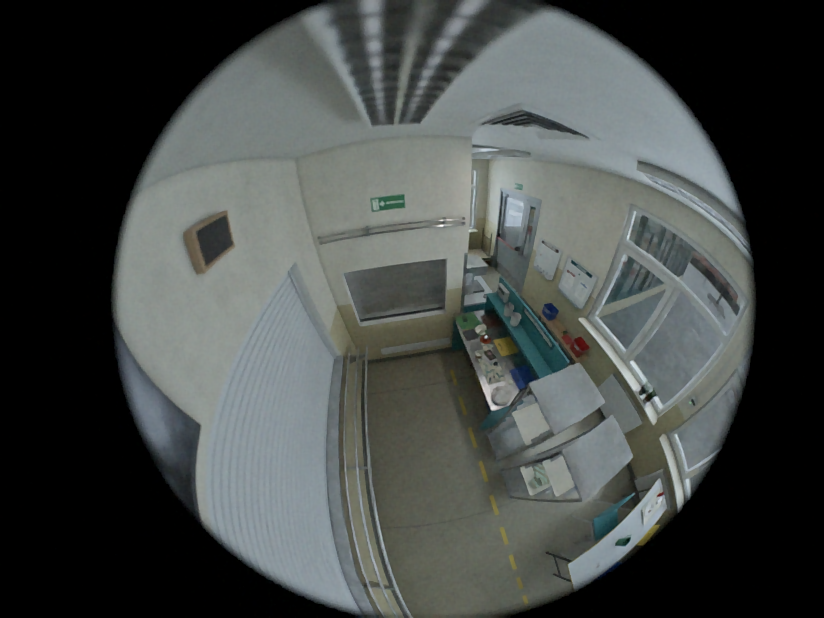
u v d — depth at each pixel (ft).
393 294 8.363
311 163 4.170
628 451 1.886
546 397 3.466
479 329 8.149
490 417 6.102
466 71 0.724
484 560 2.425
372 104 1.411
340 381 6.259
